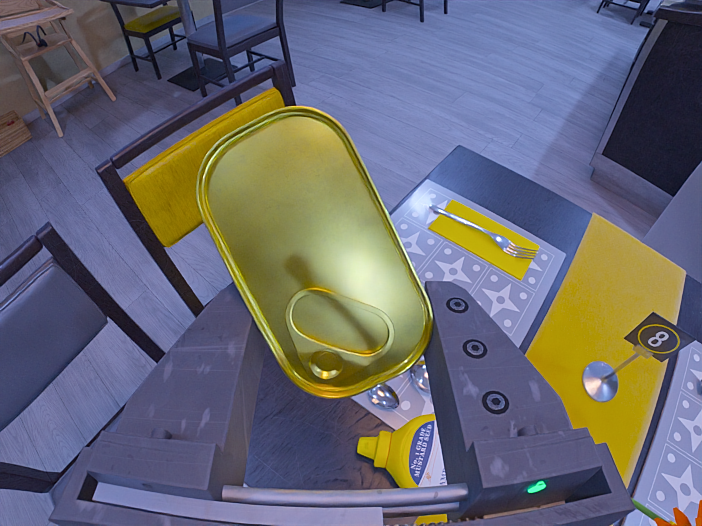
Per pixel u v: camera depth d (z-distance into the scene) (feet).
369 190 0.427
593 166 5.496
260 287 0.437
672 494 1.156
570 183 5.746
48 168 6.579
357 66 8.039
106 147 6.768
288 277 0.437
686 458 1.225
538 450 0.275
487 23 10.006
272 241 0.431
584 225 1.997
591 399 1.432
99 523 0.229
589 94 7.599
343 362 0.446
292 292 0.439
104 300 2.051
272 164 0.419
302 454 1.375
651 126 4.364
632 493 1.186
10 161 6.921
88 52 8.261
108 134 7.058
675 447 1.254
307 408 1.481
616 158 5.105
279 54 8.616
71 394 3.879
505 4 11.470
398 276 0.440
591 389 1.439
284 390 1.525
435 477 1.166
